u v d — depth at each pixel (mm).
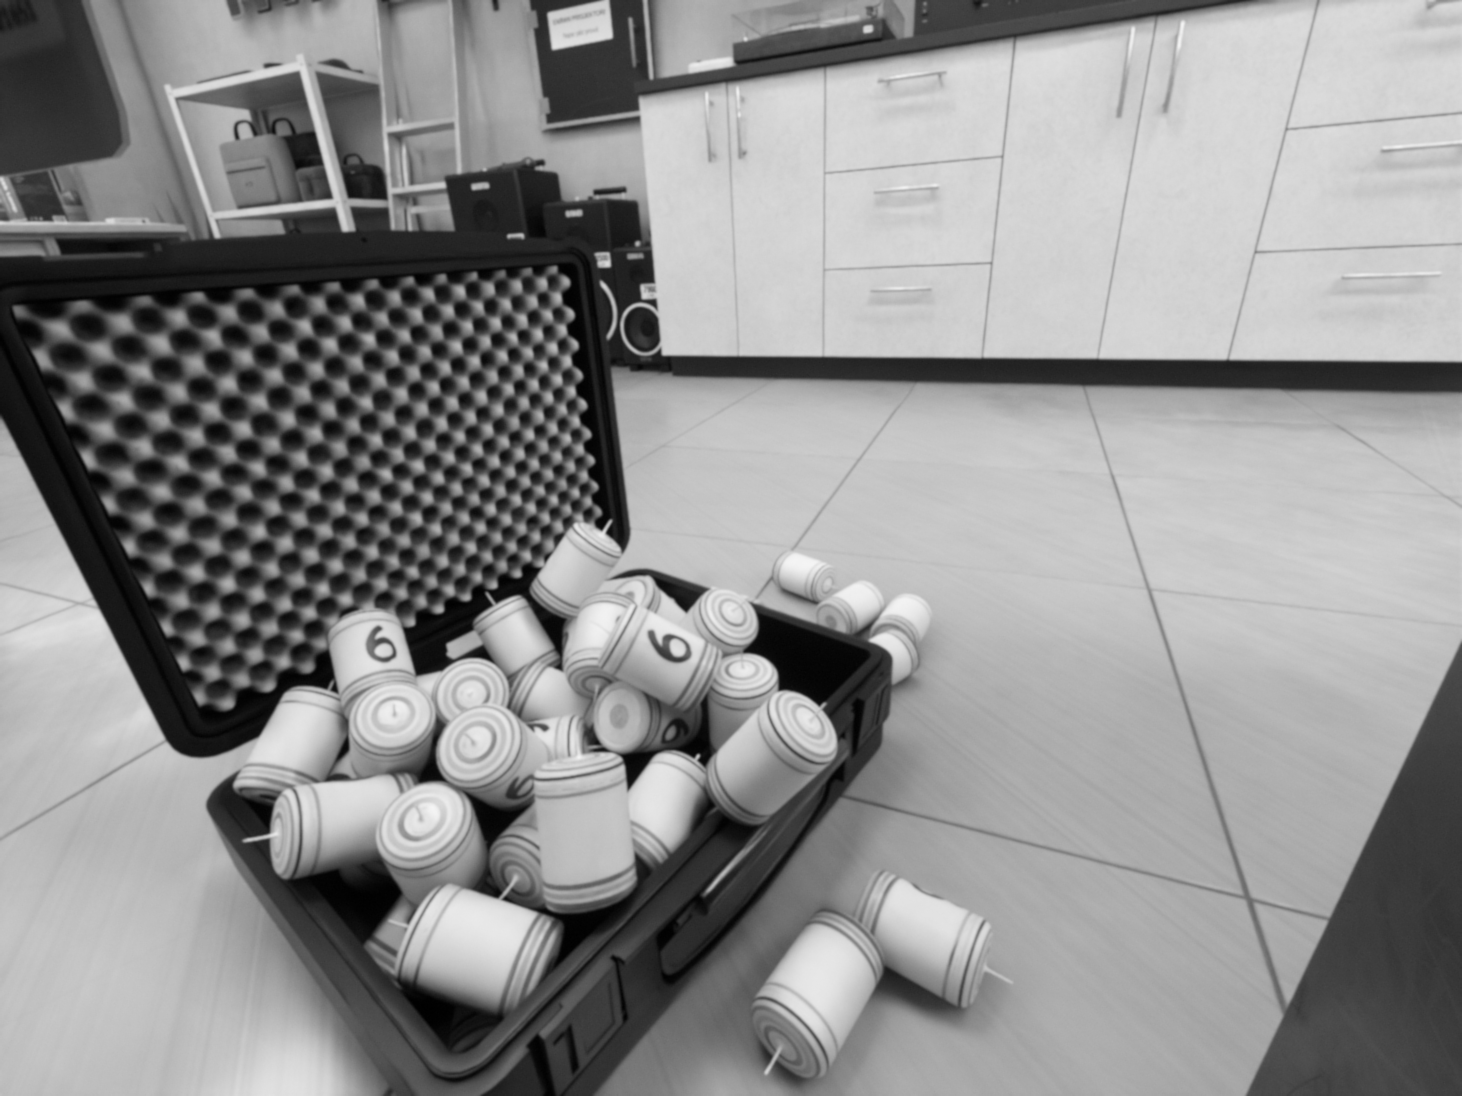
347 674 459
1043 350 1824
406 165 2829
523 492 638
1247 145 1505
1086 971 404
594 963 329
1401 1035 142
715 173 1963
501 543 619
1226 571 849
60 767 623
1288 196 1513
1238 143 1510
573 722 458
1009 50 1596
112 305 386
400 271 490
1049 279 1752
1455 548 872
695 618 474
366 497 514
